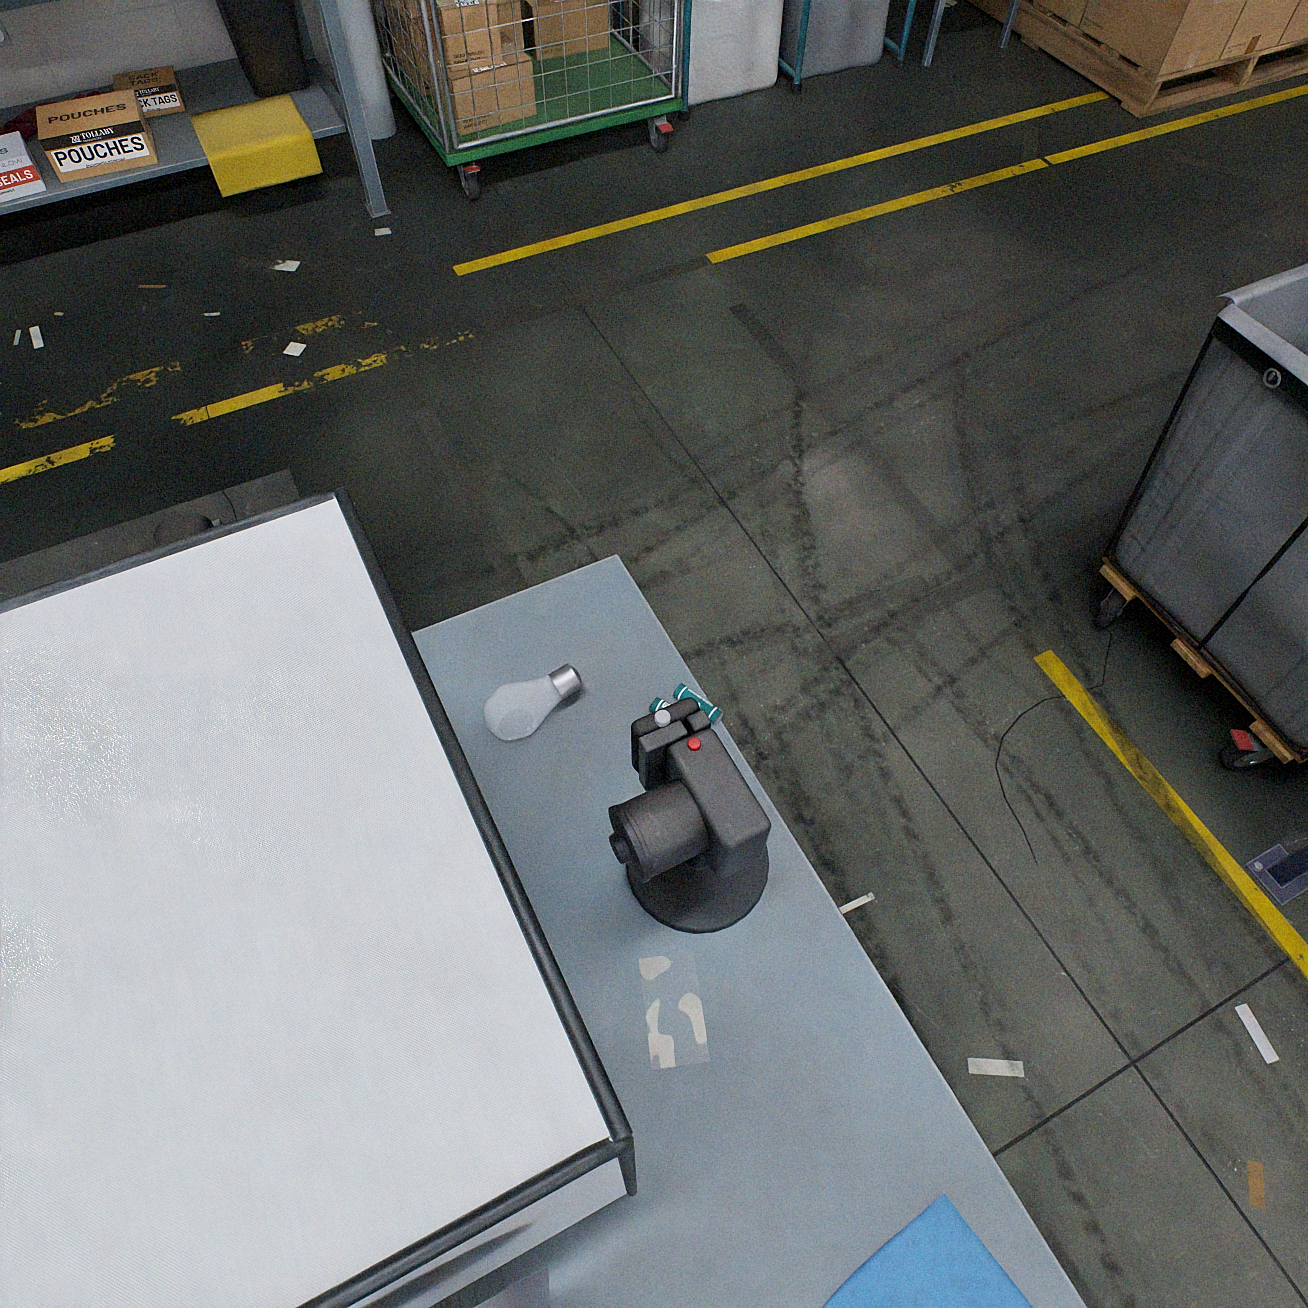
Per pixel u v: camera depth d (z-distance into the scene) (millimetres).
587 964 724
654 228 2816
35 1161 330
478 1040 356
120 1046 352
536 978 369
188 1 2746
